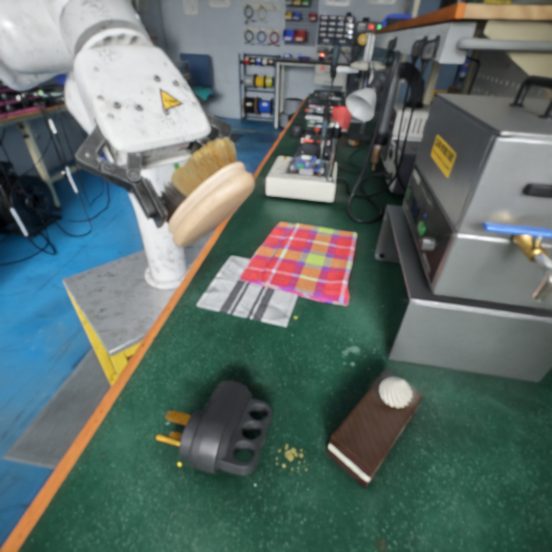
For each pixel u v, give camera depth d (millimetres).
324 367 462
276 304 563
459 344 437
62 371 1335
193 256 952
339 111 1581
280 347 488
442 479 349
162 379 435
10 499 976
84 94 290
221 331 510
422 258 450
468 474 354
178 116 311
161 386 427
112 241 2155
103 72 286
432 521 318
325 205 901
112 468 345
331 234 753
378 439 340
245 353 477
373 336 513
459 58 632
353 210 883
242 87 5095
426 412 411
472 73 1143
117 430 378
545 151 289
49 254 2006
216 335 502
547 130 299
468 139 350
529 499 338
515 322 401
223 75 5039
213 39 4780
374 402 375
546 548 306
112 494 326
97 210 2509
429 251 414
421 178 503
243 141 4251
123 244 2131
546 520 324
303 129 1485
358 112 983
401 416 362
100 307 765
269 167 1138
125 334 701
